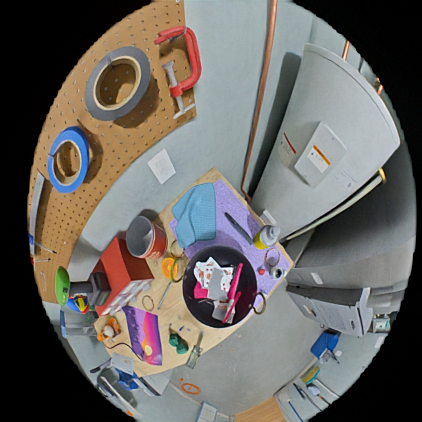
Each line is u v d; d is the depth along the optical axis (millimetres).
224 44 147
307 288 816
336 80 91
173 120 253
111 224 313
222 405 493
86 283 158
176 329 354
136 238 398
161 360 279
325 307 527
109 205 269
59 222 85
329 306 476
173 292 406
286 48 184
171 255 452
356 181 245
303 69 185
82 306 146
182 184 510
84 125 75
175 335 326
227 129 456
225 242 466
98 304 190
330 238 642
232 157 648
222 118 391
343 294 387
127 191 306
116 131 155
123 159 215
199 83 229
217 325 311
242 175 938
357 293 271
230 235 474
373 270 168
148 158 299
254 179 1252
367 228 279
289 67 298
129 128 177
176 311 381
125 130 172
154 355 279
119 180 258
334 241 570
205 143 435
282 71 313
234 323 308
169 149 337
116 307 290
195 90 241
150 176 350
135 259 364
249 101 397
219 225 486
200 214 497
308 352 791
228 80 267
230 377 780
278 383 637
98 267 268
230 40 138
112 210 289
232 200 519
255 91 364
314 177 369
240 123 477
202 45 130
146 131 219
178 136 327
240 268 395
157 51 84
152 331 338
